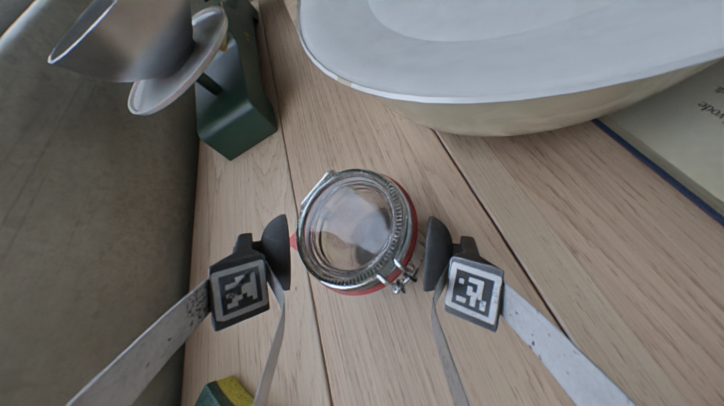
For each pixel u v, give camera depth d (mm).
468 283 94
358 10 159
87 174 261
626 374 126
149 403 223
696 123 145
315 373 190
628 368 127
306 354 199
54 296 202
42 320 191
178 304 69
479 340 156
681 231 138
